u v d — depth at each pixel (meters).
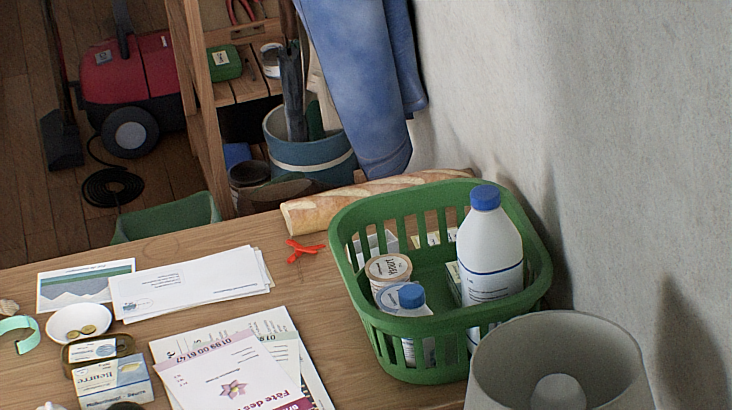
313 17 2.975
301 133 3.725
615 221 2.107
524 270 2.473
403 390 2.393
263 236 2.734
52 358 2.530
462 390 2.380
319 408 2.369
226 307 2.590
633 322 2.124
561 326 1.908
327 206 2.713
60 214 4.458
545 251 2.398
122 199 4.479
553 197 2.371
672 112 1.818
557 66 2.211
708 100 1.706
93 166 4.635
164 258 2.711
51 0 4.508
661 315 2.006
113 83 4.564
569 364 1.950
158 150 4.669
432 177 2.741
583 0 2.040
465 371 2.383
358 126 3.027
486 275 2.332
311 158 3.748
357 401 2.383
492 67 2.552
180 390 2.427
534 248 2.414
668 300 1.969
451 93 2.869
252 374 2.440
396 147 3.061
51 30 4.545
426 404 2.363
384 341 2.356
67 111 4.672
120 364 2.436
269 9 4.235
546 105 2.304
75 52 5.180
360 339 2.495
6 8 5.475
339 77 2.994
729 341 1.796
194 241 2.742
